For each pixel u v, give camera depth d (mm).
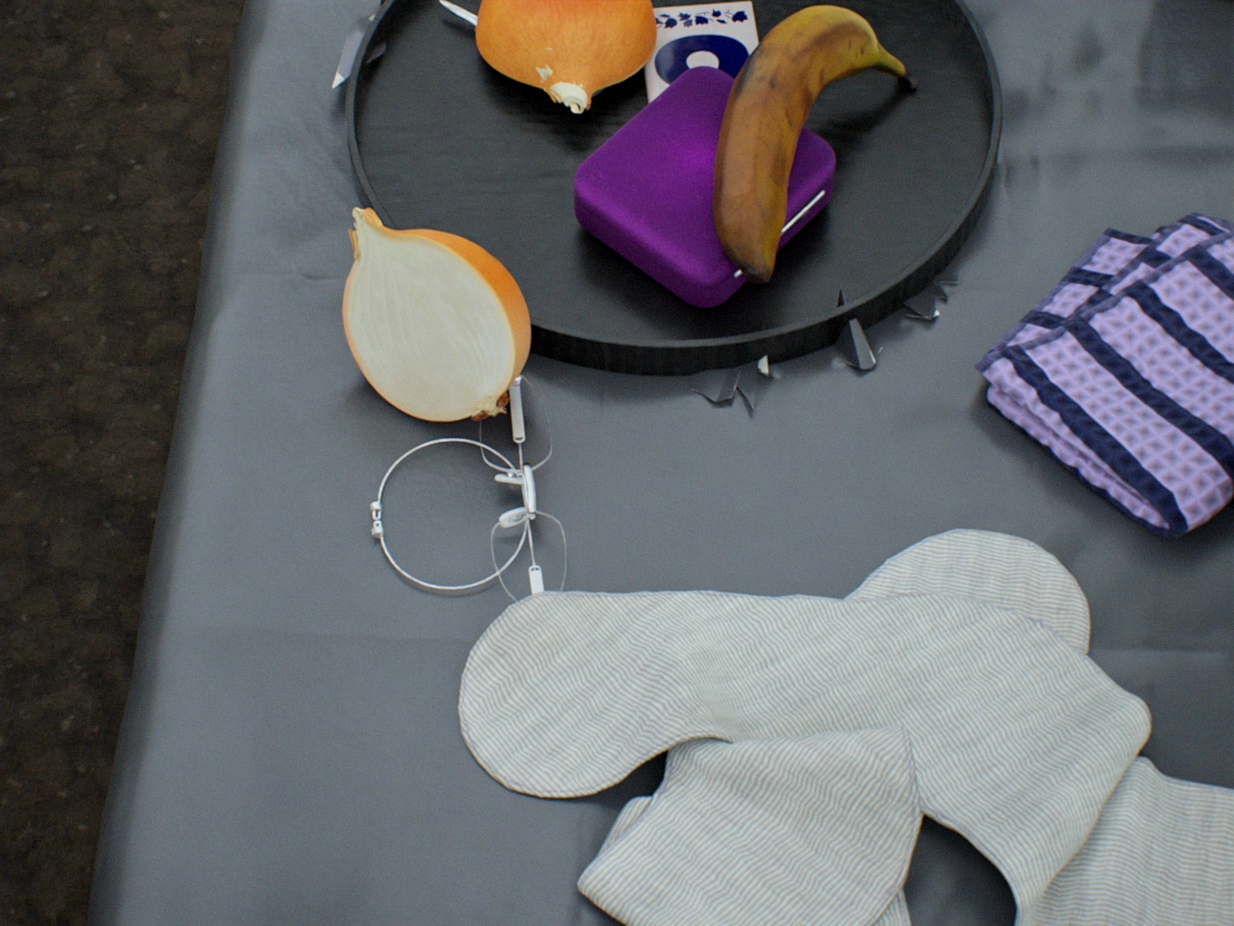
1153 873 982
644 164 1169
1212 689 1041
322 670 1053
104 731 1871
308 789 1019
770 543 1090
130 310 2119
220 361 1154
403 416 1136
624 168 1168
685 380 1145
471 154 1226
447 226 1198
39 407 2059
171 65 2296
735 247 1124
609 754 1020
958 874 992
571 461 1118
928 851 999
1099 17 1281
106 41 2317
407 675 1053
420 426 1133
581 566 1083
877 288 1150
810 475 1112
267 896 989
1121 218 1199
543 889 991
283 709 1040
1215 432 1085
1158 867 985
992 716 1027
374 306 1119
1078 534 1089
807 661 1046
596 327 1159
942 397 1136
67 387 2071
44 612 1937
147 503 1997
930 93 1244
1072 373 1115
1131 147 1227
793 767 981
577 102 1221
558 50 1224
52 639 1922
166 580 1088
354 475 1116
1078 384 1111
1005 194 1209
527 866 998
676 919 967
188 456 1127
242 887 990
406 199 1209
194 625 1066
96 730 1872
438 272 1094
